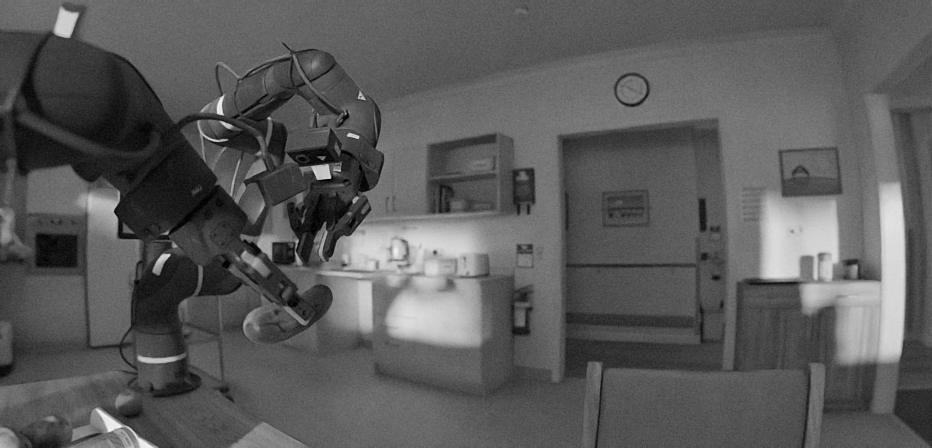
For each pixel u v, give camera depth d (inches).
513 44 115.79
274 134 36.18
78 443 15.36
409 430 88.79
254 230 38.68
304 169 176.23
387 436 84.95
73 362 99.80
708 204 201.40
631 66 117.21
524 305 126.58
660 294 166.16
